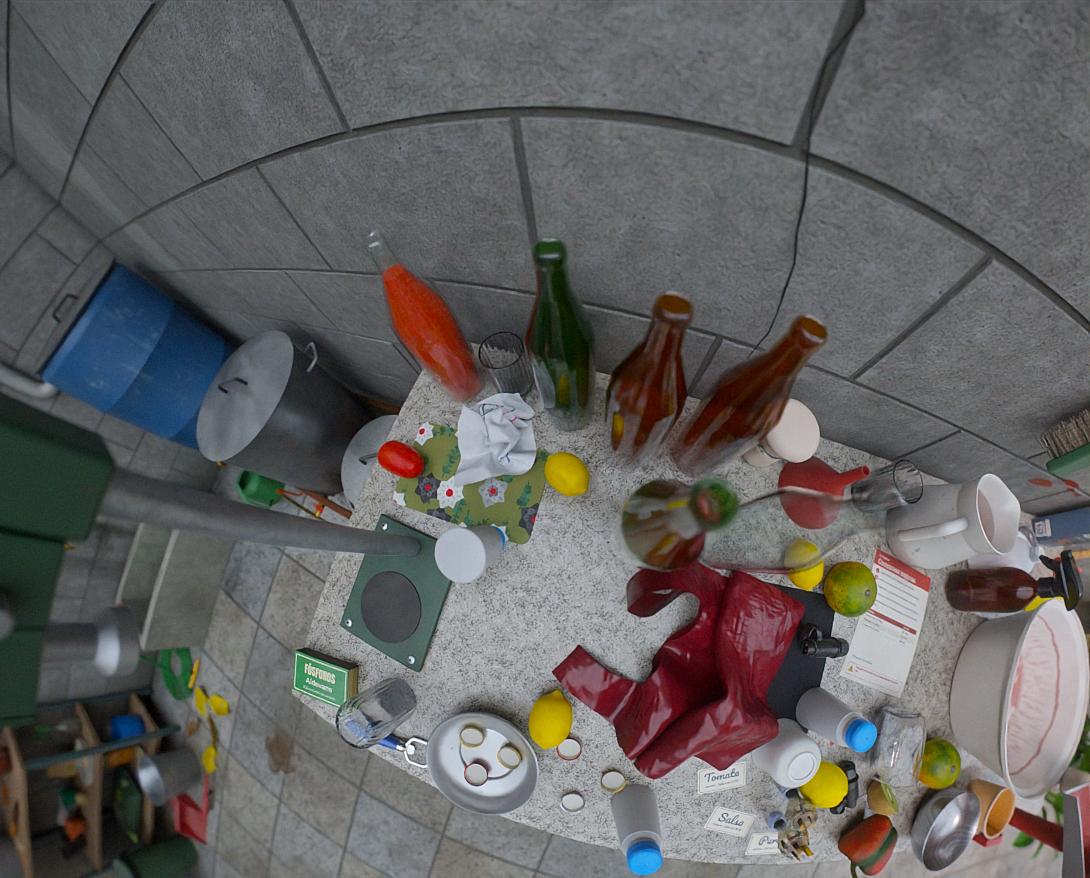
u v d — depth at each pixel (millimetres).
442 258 376
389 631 367
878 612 352
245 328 915
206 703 838
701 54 125
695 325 360
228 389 613
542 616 388
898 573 370
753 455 422
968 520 254
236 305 725
